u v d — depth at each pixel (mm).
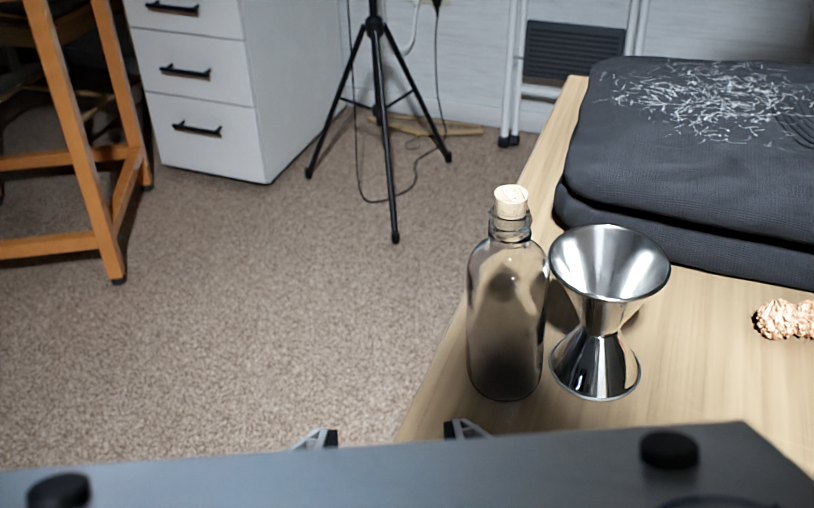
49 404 1538
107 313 1767
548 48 2182
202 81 2057
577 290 332
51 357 1651
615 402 365
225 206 2132
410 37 2437
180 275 1877
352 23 2489
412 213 2073
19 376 1606
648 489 70
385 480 75
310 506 71
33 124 2602
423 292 1793
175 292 1823
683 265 451
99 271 1901
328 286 1823
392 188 1929
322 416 1489
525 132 2440
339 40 2463
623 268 371
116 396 1550
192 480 77
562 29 2149
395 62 2504
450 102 2491
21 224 2089
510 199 320
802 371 378
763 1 2003
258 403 1522
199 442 1445
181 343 1674
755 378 375
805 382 372
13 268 1923
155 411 1513
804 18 1988
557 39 2164
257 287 1828
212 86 2053
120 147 2131
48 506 71
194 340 1681
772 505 65
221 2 1903
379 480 75
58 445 1450
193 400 1534
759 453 76
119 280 1840
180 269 1897
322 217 2071
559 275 342
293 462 80
